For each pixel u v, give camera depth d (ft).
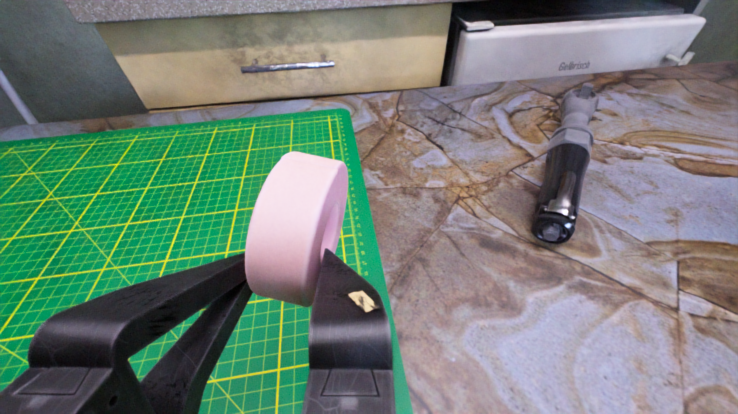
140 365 0.629
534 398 0.579
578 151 0.922
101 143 1.215
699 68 1.591
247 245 0.355
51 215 0.940
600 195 0.955
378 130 1.249
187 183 1.031
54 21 2.973
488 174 1.039
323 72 1.917
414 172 1.056
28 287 0.764
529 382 0.598
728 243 0.817
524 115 1.304
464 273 0.772
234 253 0.822
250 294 0.427
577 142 0.955
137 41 1.672
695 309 0.693
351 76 1.958
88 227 0.901
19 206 0.971
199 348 0.336
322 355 0.217
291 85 1.954
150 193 1.000
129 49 1.696
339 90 2.018
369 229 0.870
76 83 3.412
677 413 0.558
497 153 1.121
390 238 0.856
